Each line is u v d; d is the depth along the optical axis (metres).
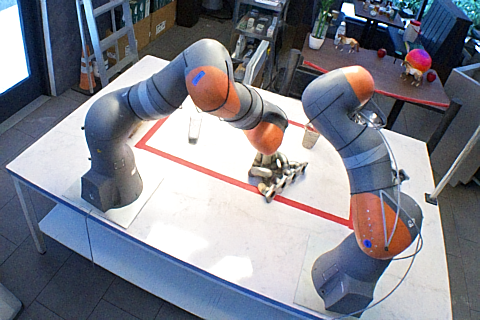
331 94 0.907
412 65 2.429
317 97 0.928
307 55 2.612
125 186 1.299
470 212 2.245
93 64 3.505
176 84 1.011
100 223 1.292
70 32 3.103
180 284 1.578
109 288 1.749
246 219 1.320
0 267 1.774
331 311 0.990
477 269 1.822
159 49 4.198
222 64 0.912
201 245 1.212
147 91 1.022
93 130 1.115
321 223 1.310
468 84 2.279
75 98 3.224
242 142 1.712
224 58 0.929
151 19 4.159
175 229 1.265
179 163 1.563
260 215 1.339
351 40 2.665
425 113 3.422
